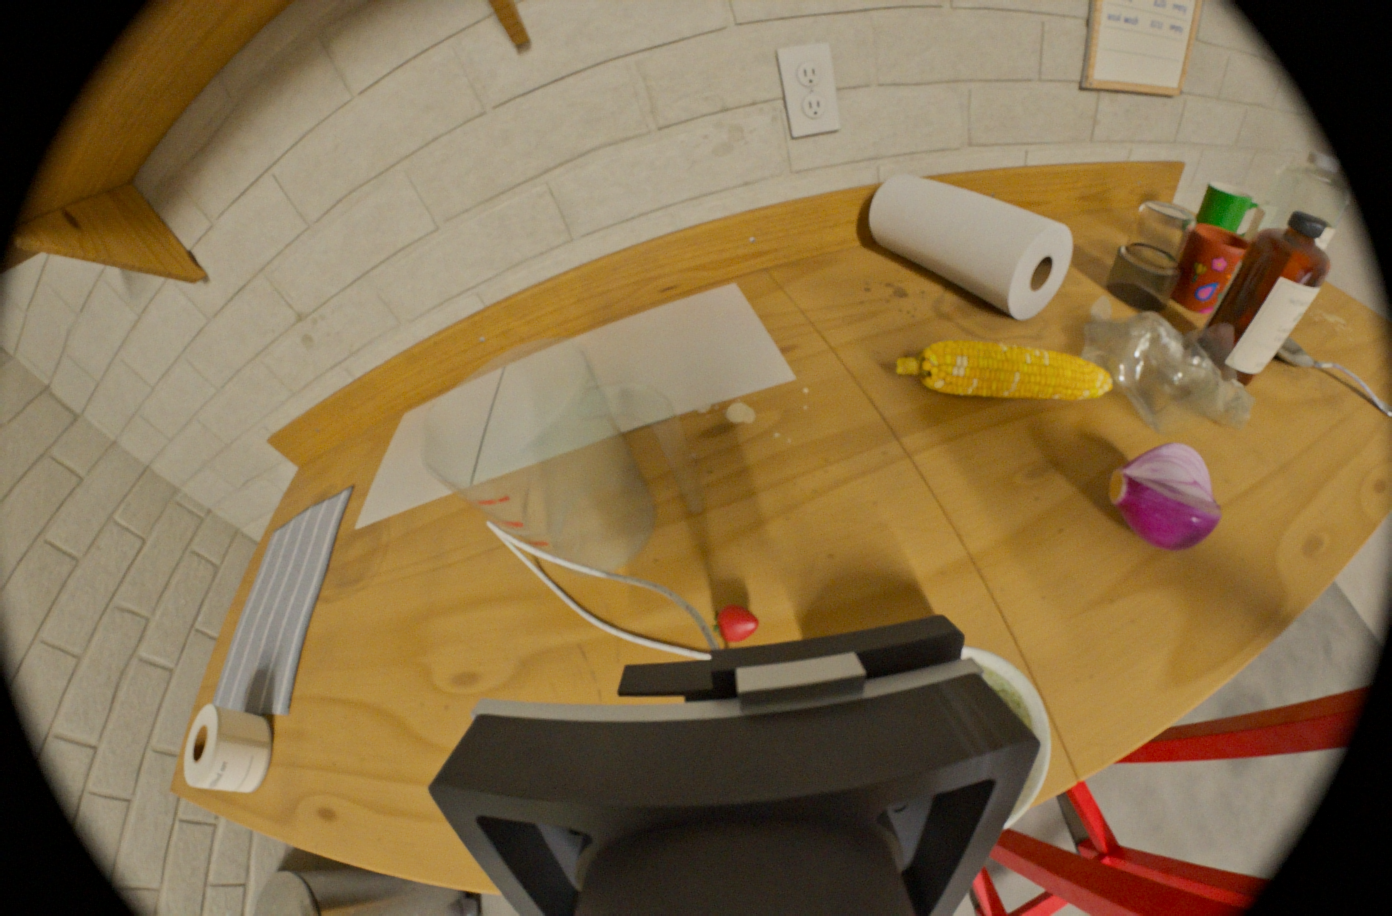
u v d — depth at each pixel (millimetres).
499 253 474
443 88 305
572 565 232
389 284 462
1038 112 372
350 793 213
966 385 286
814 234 506
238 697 294
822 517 278
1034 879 251
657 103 369
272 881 396
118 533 437
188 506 624
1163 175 404
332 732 253
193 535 623
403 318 509
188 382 448
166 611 504
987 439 275
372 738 244
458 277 484
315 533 451
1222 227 307
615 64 330
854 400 339
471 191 404
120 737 311
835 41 323
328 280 427
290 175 312
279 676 302
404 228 413
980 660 136
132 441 476
